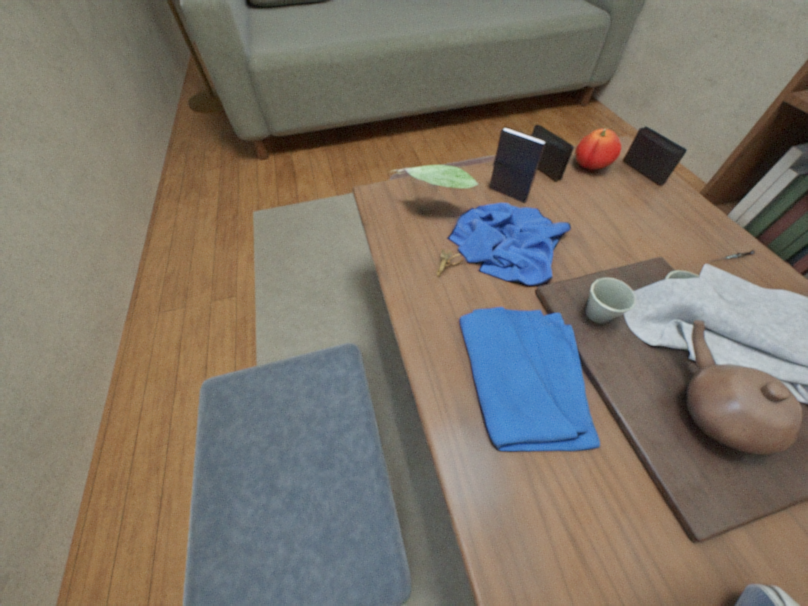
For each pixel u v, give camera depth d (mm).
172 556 693
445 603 638
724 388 419
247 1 1572
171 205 1346
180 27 1584
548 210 747
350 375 836
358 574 613
